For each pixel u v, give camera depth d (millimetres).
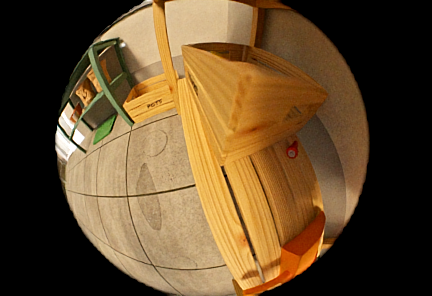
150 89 646
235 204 350
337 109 104
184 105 308
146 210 316
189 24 316
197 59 105
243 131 104
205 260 205
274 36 181
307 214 126
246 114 80
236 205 348
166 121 568
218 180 194
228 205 169
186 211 335
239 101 63
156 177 402
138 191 358
